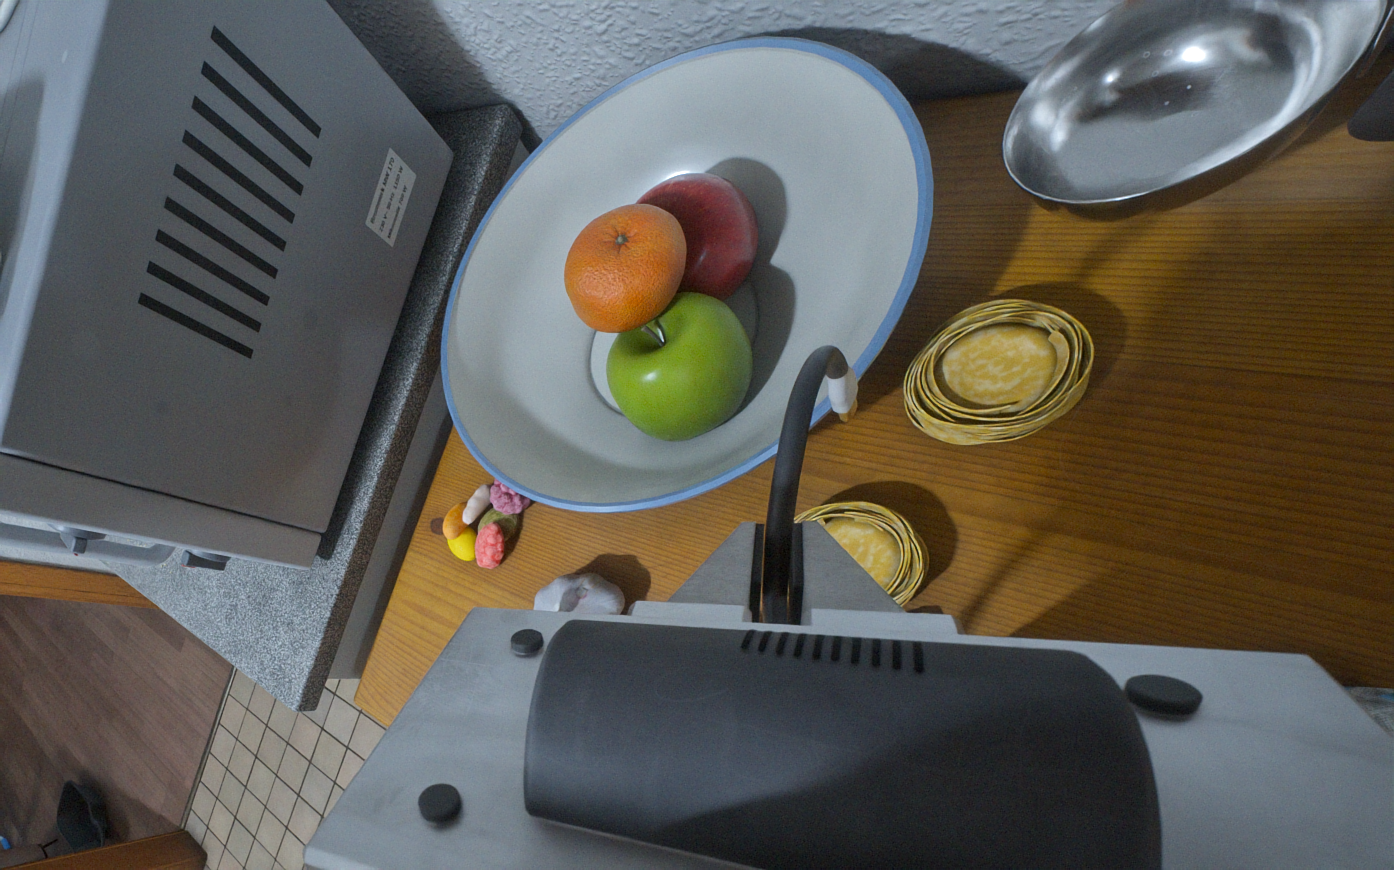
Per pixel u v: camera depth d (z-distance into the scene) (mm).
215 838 1999
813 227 331
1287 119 220
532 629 118
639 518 404
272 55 345
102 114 300
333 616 522
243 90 341
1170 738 72
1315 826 60
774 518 155
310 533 497
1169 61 245
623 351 338
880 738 65
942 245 321
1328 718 69
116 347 343
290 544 485
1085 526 280
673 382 320
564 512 437
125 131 310
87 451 352
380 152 415
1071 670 64
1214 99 238
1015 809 58
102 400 348
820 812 65
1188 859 61
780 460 154
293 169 377
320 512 493
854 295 307
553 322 429
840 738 66
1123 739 57
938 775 61
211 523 427
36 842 2784
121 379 351
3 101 360
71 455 347
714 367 316
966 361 296
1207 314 264
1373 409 236
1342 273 243
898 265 275
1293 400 248
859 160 299
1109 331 281
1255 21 226
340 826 90
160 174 327
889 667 69
